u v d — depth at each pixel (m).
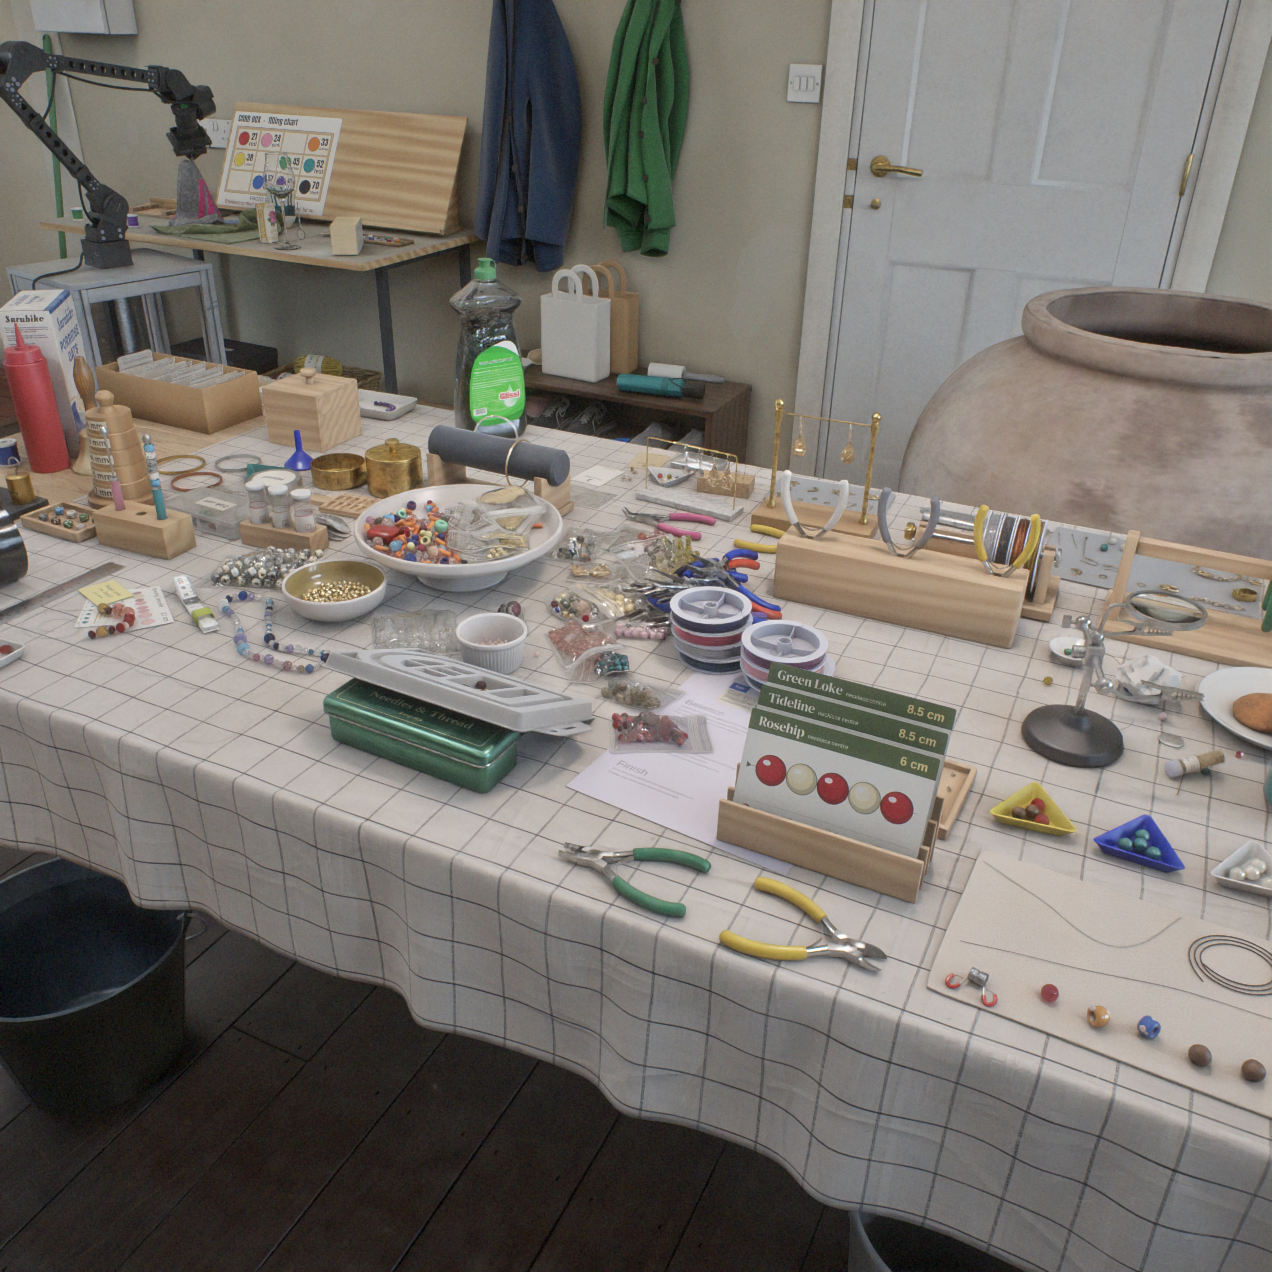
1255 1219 0.695
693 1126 0.888
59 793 1.099
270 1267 1.356
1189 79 2.475
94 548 1.373
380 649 1.089
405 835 0.910
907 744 0.856
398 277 3.608
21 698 1.074
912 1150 0.795
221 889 1.047
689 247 3.139
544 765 0.998
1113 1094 0.703
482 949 0.916
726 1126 0.876
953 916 0.837
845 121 2.808
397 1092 1.580
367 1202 1.433
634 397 3.076
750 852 0.899
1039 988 0.777
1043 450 1.751
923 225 2.847
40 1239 1.381
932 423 1.984
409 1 3.190
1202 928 0.832
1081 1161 0.733
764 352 3.175
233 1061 1.620
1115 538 1.443
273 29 3.420
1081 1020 0.753
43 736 1.065
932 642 1.213
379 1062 1.624
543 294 3.405
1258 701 1.082
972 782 0.980
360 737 1.001
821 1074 0.801
